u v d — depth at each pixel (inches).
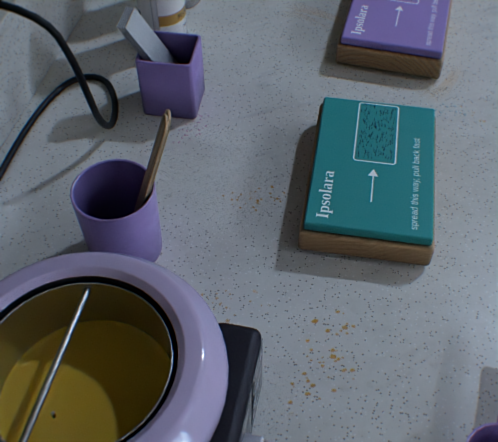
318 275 21.10
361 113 23.65
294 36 28.52
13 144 24.27
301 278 21.03
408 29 26.61
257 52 27.86
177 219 22.46
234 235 22.06
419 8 27.47
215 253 21.61
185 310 15.35
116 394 16.12
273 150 24.42
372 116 23.56
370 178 21.78
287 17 29.34
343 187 21.54
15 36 24.18
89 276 16.13
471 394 18.69
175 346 16.20
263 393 18.69
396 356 19.39
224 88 26.49
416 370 19.13
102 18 29.28
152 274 15.95
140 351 16.82
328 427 18.10
